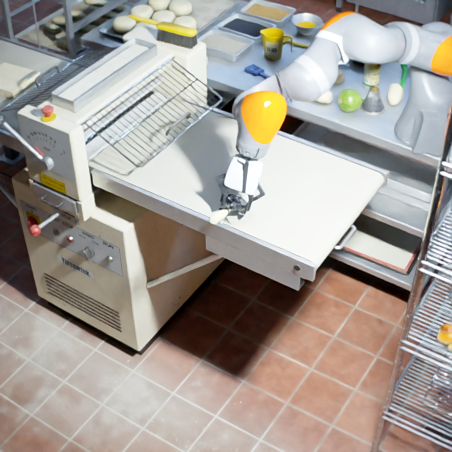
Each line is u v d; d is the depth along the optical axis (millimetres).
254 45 3303
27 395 3013
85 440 2861
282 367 3122
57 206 2679
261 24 3400
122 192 2584
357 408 2965
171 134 2773
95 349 3193
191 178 2584
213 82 3096
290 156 2672
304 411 2960
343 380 3068
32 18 5464
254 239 2356
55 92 2583
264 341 3224
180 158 2666
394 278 3211
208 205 2480
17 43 3309
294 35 3373
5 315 3331
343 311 3344
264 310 3353
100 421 2927
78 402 2992
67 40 3530
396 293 3420
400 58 2384
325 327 3278
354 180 2573
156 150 2702
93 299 3053
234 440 2864
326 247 2343
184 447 2842
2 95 2993
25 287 3457
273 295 3418
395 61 2382
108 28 3425
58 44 3691
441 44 2432
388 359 3143
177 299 3218
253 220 2426
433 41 2424
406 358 3145
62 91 2613
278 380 3073
